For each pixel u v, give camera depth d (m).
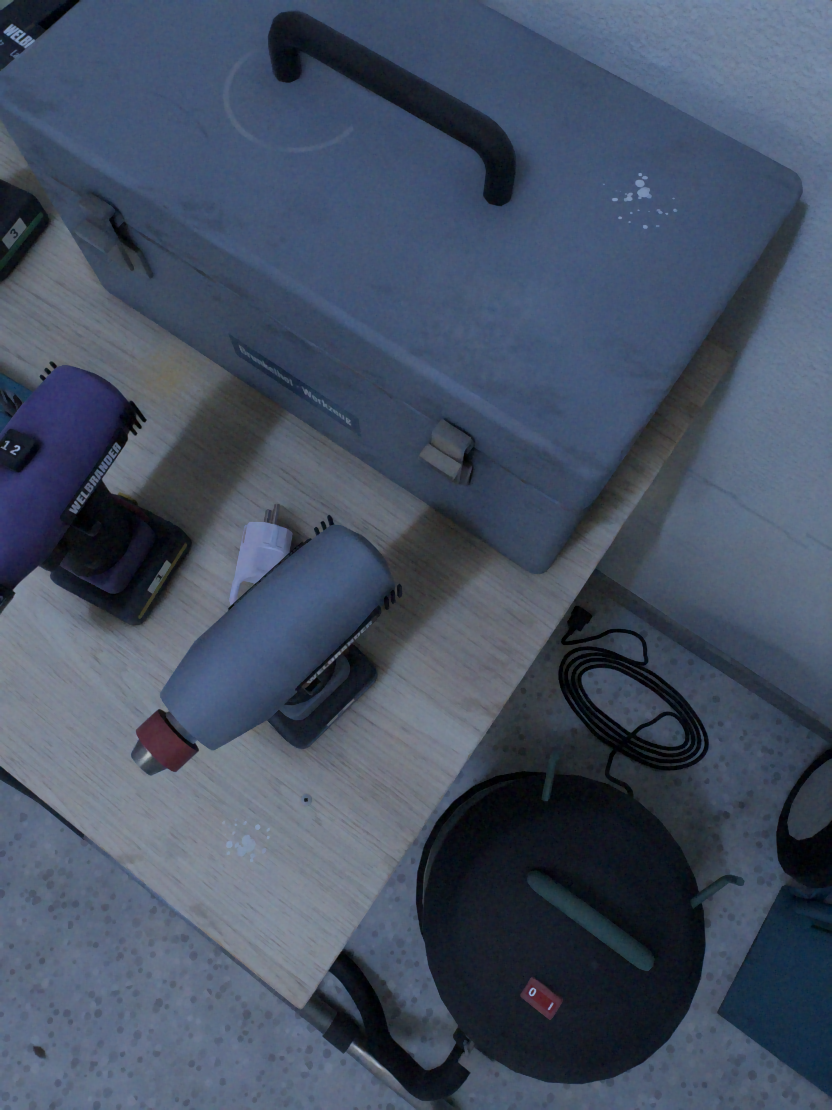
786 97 0.484
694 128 0.476
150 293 0.598
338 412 0.559
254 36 0.492
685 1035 1.174
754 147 0.524
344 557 0.404
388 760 0.560
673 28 0.492
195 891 0.533
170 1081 1.147
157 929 1.206
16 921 1.206
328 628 0.400
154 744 0.386
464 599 0.595
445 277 0.442
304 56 0.488
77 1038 1.161
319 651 0.402
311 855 0.541
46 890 1.219
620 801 0.937
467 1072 0.936
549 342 0.431
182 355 0.653
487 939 0.844
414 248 0.448
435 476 0.548
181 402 0.639
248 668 0.386
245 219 0.452
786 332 0.640
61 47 0.487
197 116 0.473
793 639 1.093
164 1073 1.150
